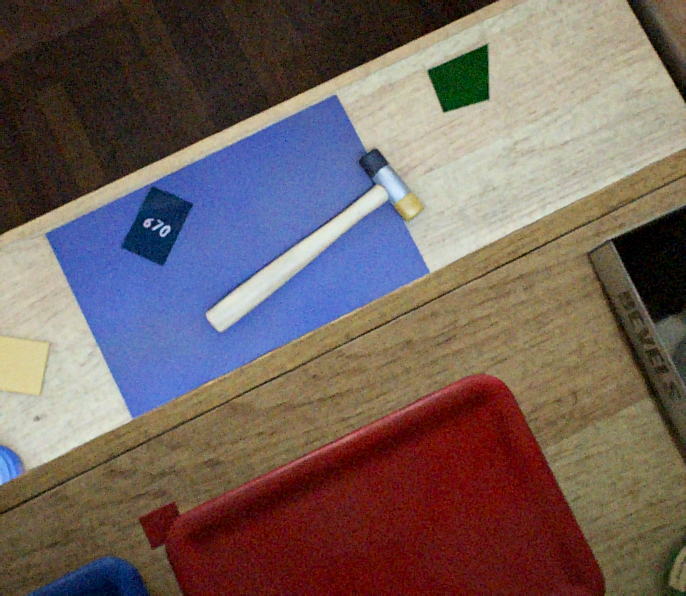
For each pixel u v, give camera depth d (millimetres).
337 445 527
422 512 525
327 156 1123
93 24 2029
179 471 602
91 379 1085
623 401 612
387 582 520
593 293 622
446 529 524
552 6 1158
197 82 2013
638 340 604
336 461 526
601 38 1152
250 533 523
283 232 1109
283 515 524
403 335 616
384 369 613
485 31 1152
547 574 521
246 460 604
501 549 523
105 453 603
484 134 1133
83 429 1076
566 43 1151
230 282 1100
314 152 1124
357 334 616
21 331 1092
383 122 1134
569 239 627
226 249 1106
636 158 1131
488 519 525
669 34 1141
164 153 1990
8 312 1095
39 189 1975
